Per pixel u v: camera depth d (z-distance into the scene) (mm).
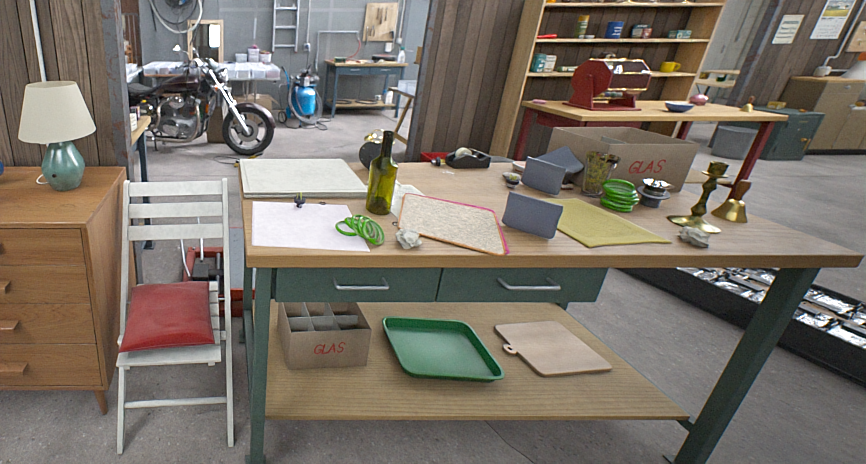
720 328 1713
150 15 5778
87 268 1101
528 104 3094
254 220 1022
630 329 1708
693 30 3144
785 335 1597
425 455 1206
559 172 1145
